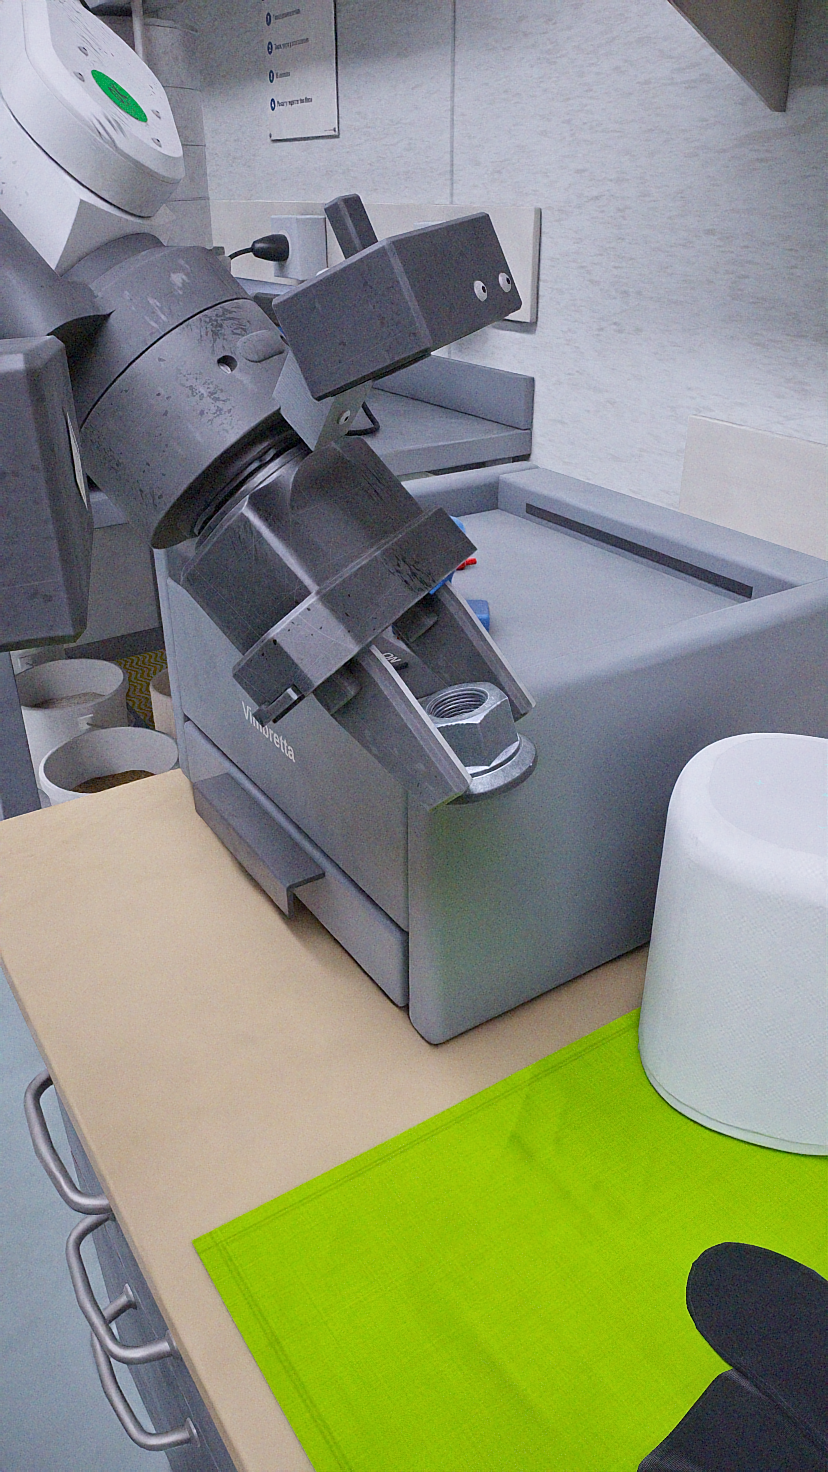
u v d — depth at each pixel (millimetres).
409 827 515
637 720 545
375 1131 524
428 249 293
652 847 599
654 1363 416
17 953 646
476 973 555
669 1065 518
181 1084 552
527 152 1112
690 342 999
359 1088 549
